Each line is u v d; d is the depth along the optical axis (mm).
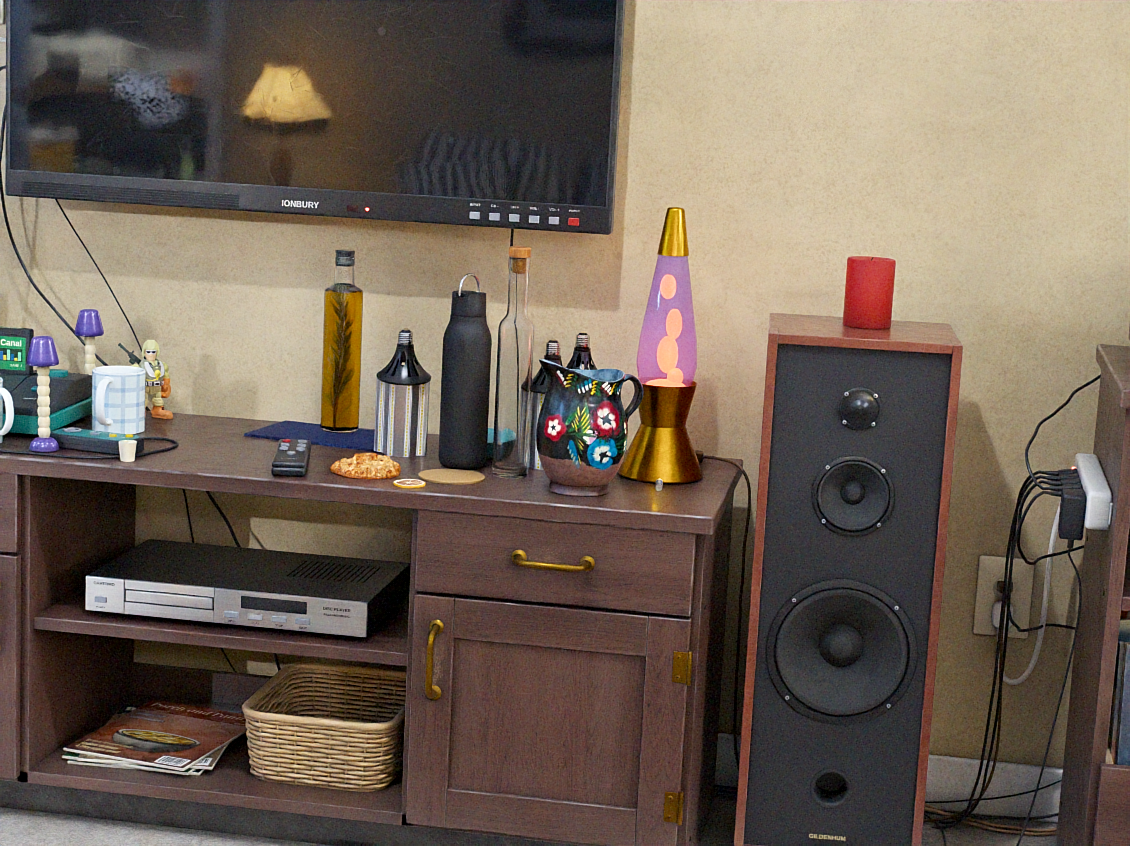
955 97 3230
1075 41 3185
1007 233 3250
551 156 3225
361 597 3082
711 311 3351
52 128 3357
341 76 3261
